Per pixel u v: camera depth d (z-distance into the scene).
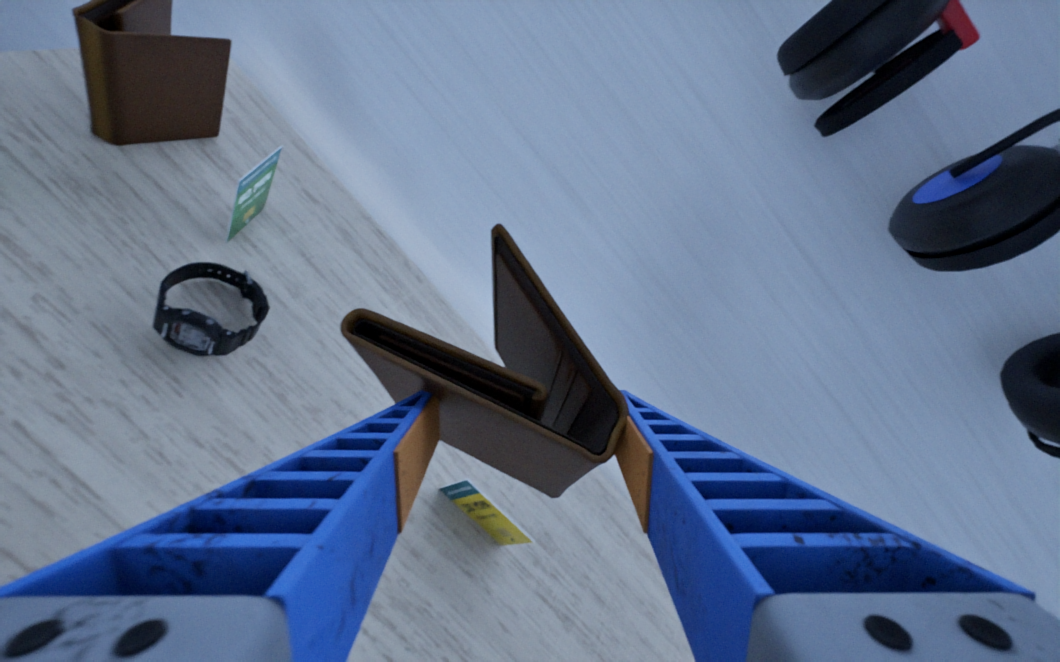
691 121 0.322
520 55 0.353
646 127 0.338
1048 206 0.193
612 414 0.133
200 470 0.308
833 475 0.430
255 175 0.341
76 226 0.320
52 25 0.639
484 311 0.537
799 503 0.079
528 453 0.152
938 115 0.260
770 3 0.268
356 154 0.496
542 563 0.443
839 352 0.362
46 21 0.641
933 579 0.066
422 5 0.369
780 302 0.363
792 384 0.398
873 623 0.052
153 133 0.368
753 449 0.459
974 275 0.293
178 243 0.357
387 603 0.345
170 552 0.065
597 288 0.441
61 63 0.357
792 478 0.088
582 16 0.318
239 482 0.083
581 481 0.517
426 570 0.373
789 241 0.335
